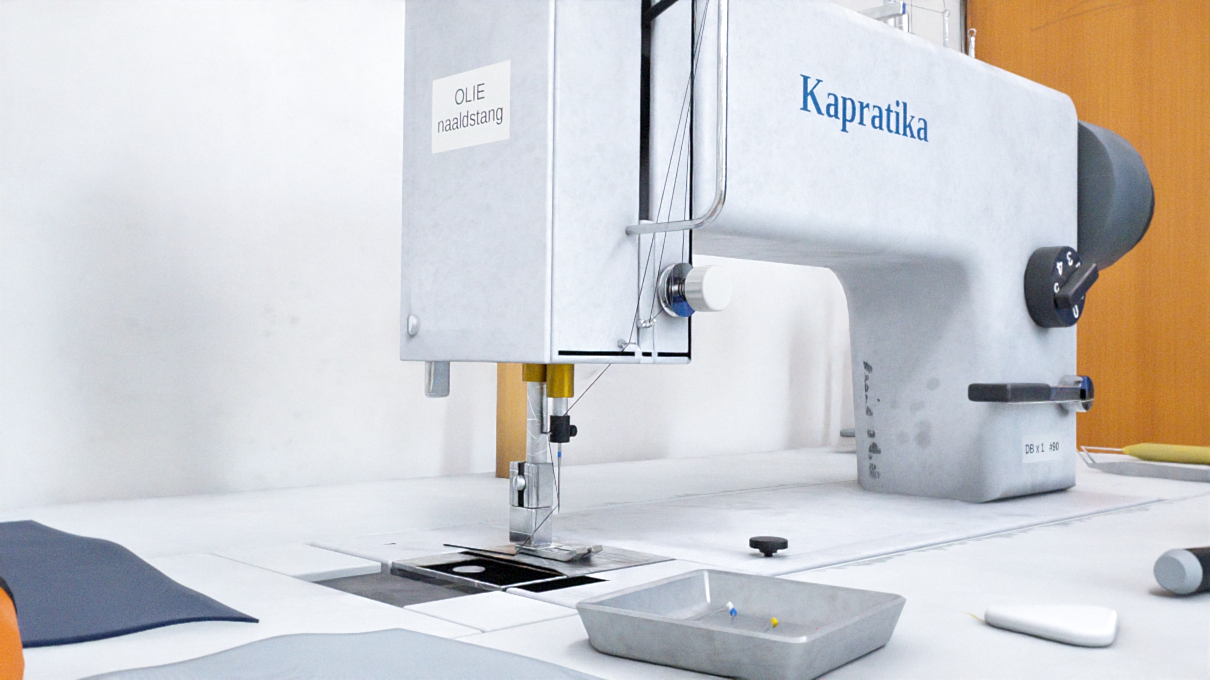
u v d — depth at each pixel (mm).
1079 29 1215
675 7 480
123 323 671
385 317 792
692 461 926
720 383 1031
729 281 465
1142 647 338
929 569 460
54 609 363
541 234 433
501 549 492
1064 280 686
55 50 646
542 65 435
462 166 469
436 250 480
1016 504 668
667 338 476
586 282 445
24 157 634
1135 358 1168
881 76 584
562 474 812
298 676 285
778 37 527
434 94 483
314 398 755
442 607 380
